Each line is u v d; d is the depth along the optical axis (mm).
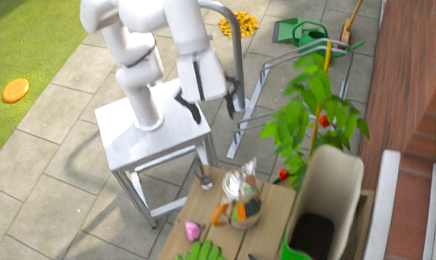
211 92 852
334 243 938
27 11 3423
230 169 2163
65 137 2441
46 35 3126
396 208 796
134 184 2016
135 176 2044
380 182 865
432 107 711
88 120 2498
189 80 846
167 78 2636
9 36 3217
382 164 896
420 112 771
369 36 2671
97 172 2251
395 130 1050
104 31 1204
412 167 849
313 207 1031
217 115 2397
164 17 829
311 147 1248
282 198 1104
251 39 2775
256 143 2244
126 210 2083
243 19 2908
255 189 922
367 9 2856
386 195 839
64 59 2903
